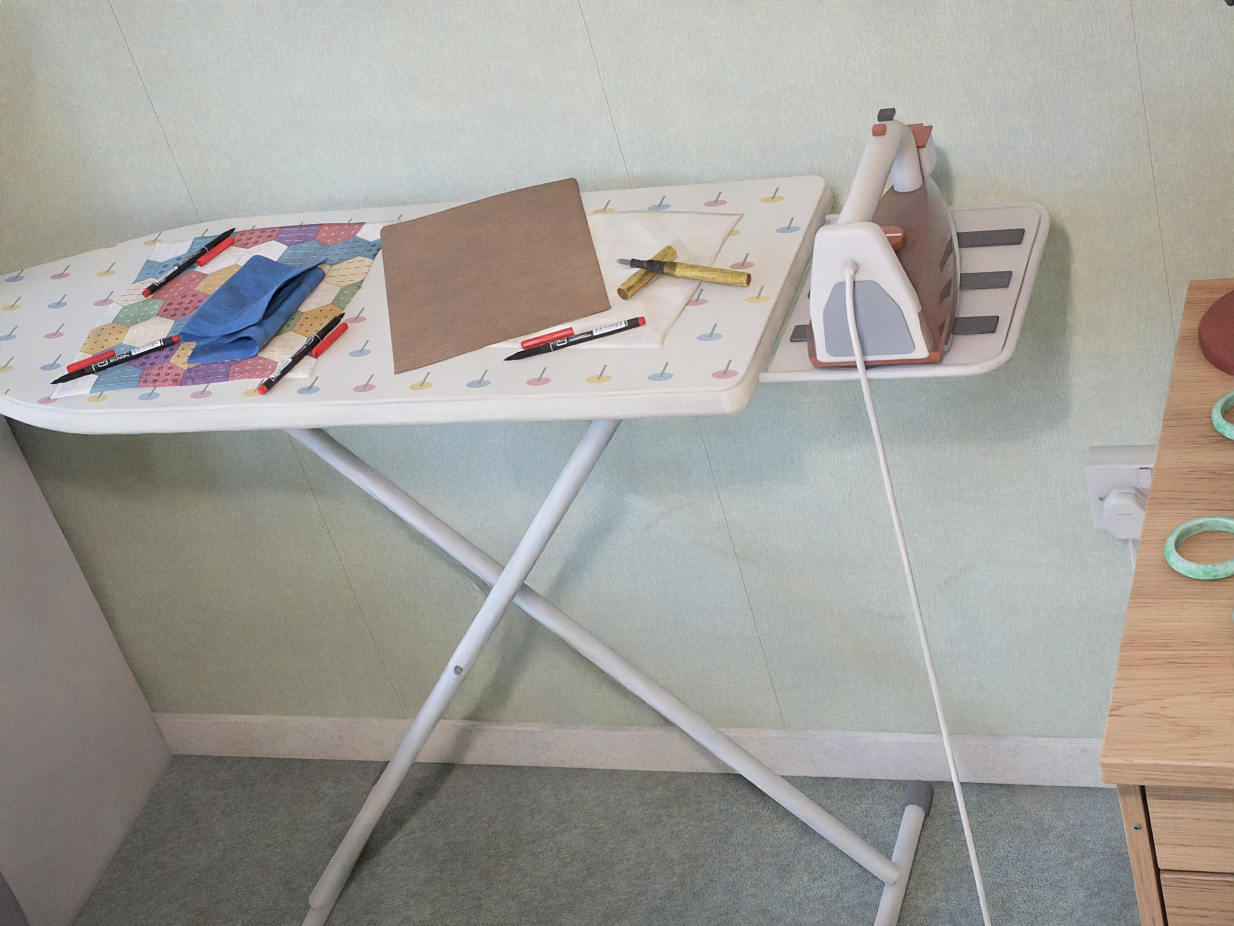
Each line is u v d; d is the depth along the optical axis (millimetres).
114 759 3015
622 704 2830
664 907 2674
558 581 2729
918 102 2173
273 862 2918
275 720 3041
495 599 2348
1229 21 2028
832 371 1935
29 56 2471
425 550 2765
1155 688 1712
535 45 2264
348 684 2967
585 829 2816
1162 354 2267
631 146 2304
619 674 2494
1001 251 2023
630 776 2873
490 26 2266
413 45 2309
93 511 2906
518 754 2927
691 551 2631
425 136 2375
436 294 2183
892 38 2139
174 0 2365
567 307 2094
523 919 2719
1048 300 2268
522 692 2873
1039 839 2608
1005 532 2470
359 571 2825
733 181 2213
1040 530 2454
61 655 2912
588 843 2795
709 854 2725
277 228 2389
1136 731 1681
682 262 2109
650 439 2542
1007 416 2372
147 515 2880
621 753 2865
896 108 2184
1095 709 2592
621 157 2316
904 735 2702
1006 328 1922
